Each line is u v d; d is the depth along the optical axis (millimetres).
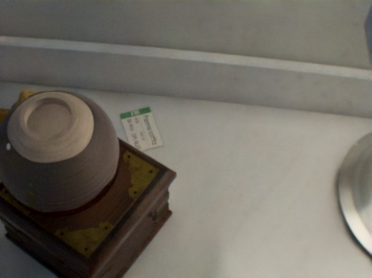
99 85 740
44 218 536
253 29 633
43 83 755
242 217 637
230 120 714
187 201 653
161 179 557
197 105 729
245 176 667
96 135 510
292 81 672
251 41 649
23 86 762
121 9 641
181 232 631
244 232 627
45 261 606
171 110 727
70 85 750
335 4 580
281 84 680
